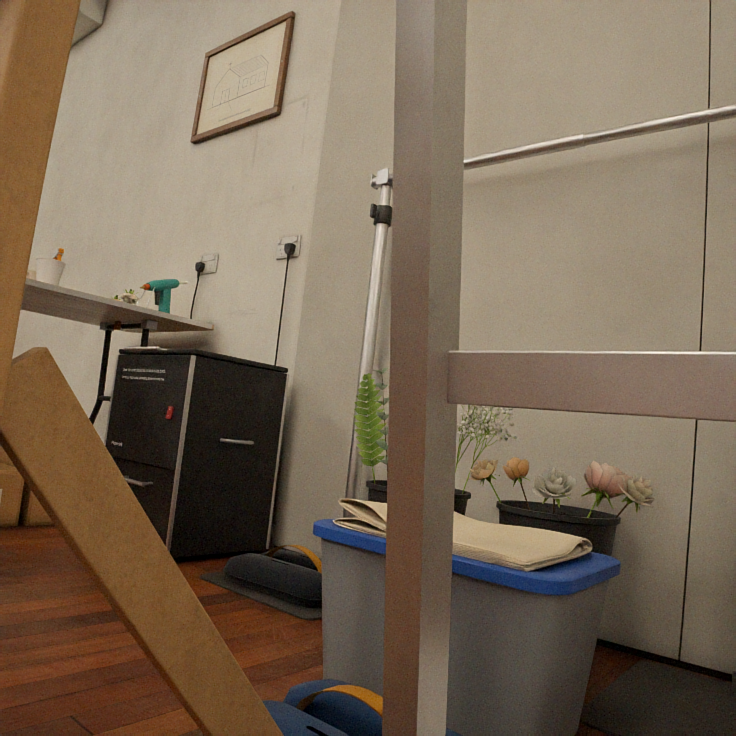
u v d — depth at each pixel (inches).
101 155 126.36
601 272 55.87
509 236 62.38
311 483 74.21
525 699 28.86
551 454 56.30
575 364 9.36
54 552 62.11
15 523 71.66
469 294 64.33
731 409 8.04
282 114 90.37
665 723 36.23
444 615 11.34
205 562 66.08
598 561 34.11
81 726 29.15
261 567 56.85
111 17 135.03
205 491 66.06
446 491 11.06
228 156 97.34
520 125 63.45
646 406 8.73
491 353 10.25
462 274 65.24
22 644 37.98
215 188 98.21
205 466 66.01
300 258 83.11
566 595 29.59
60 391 15.00
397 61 10.26
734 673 41.71
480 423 54.57
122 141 121.34
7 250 7.64
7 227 7.63
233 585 57.57
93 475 15.71
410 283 10.38
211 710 18.76
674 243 52.18
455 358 10.69
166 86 113.67
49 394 14.79
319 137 84.45
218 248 95.18
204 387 65.71
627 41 57.36
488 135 65.75
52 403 14.85
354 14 82.13
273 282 85.83
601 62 58.75
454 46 10.27
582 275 56.96
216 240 95.84
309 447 75.29
